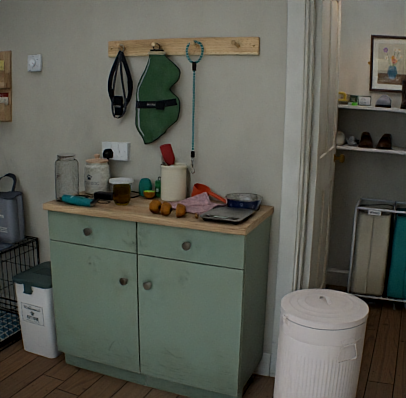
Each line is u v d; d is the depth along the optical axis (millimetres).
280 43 2173
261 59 2219
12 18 2672
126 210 2195
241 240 1995
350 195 3570
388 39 3251
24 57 2688
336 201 3616
